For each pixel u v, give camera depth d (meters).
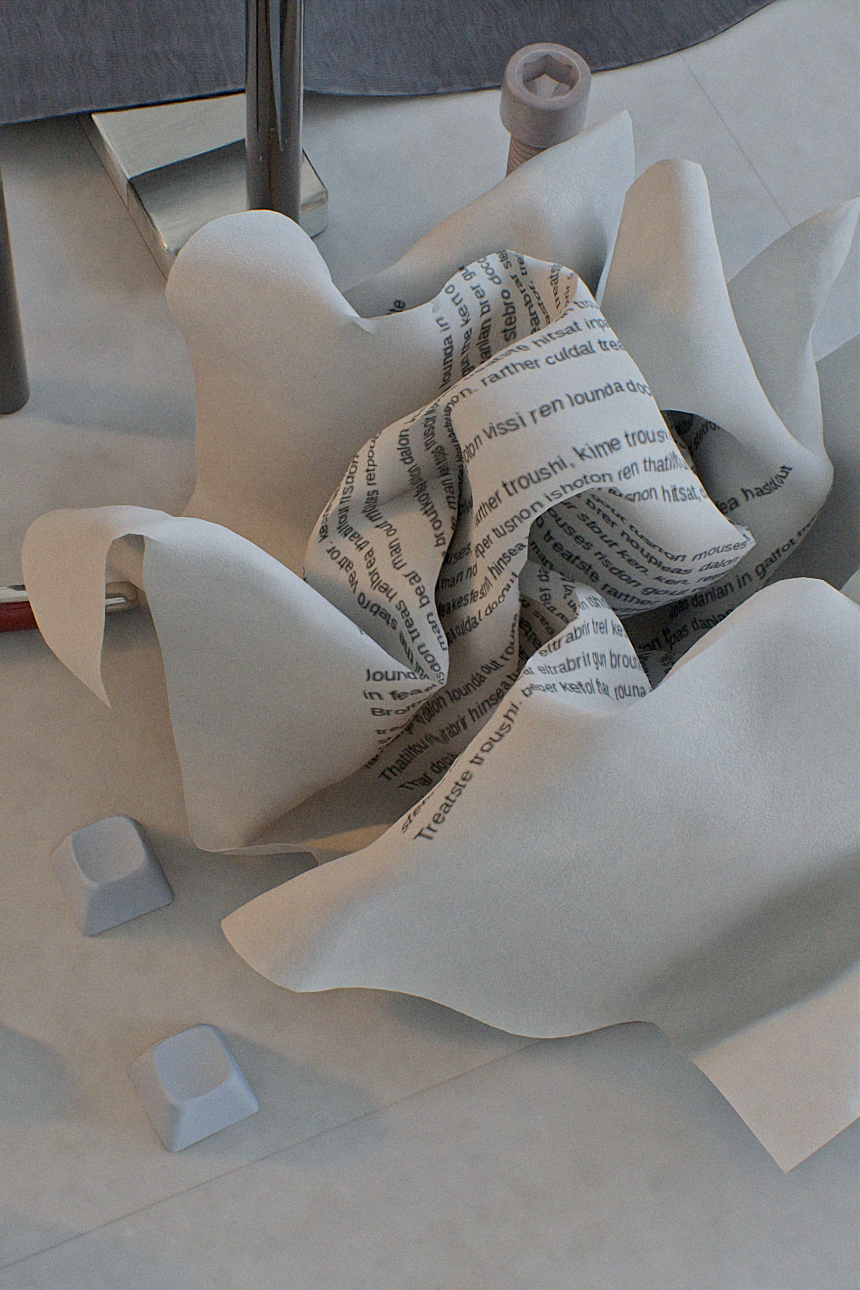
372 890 0.427
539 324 0.481
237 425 0.497
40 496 0.527
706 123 0.584
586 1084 0.472
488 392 0.436
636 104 0.586
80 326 0.548
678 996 0.475
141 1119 0.464
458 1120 0.467
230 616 0.434
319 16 0.583
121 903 0.478
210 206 0.550
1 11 0.572
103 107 0.560
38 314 0.549
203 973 0.478
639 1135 0.468
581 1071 0.473
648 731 0.417
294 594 0.430
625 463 0.434
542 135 0.530
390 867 0.425
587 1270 0.455
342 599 0.460
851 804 0.441
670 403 0.468
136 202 0.552
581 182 0.500
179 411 0.539
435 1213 0.459
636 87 0.588
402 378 0.471
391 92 0.579
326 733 0.457
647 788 0.422
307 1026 0.475
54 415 0.537
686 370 0.467
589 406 0.436
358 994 0.478
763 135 0.583
